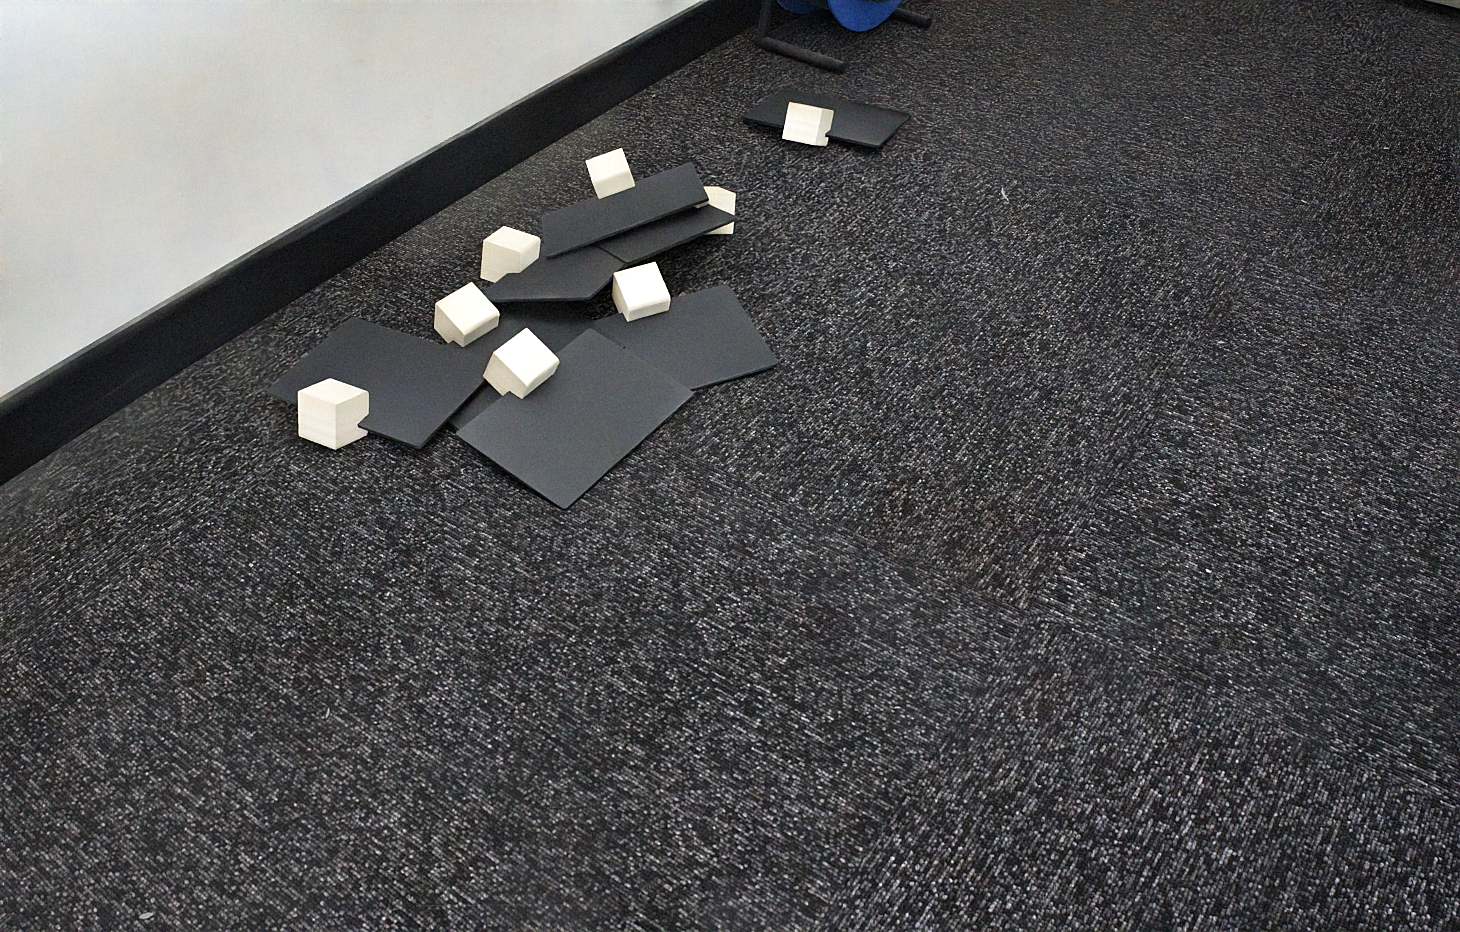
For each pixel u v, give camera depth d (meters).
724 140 1.236
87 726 0.710
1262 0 1.511
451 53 1.084
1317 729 0.692
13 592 0.791
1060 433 0.890
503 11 1.116
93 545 0.822
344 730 0.706
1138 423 0.897
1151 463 0.864
